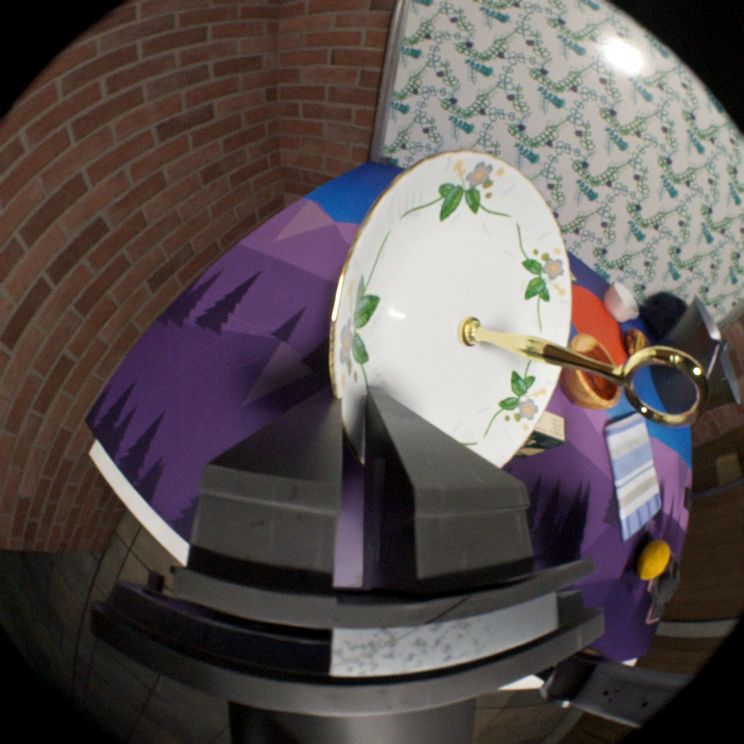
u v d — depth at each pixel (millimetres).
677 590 459
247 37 290
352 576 256
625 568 254
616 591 234
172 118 371
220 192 730
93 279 461
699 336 278
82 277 421
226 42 263
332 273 441
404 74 411
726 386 206
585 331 473
